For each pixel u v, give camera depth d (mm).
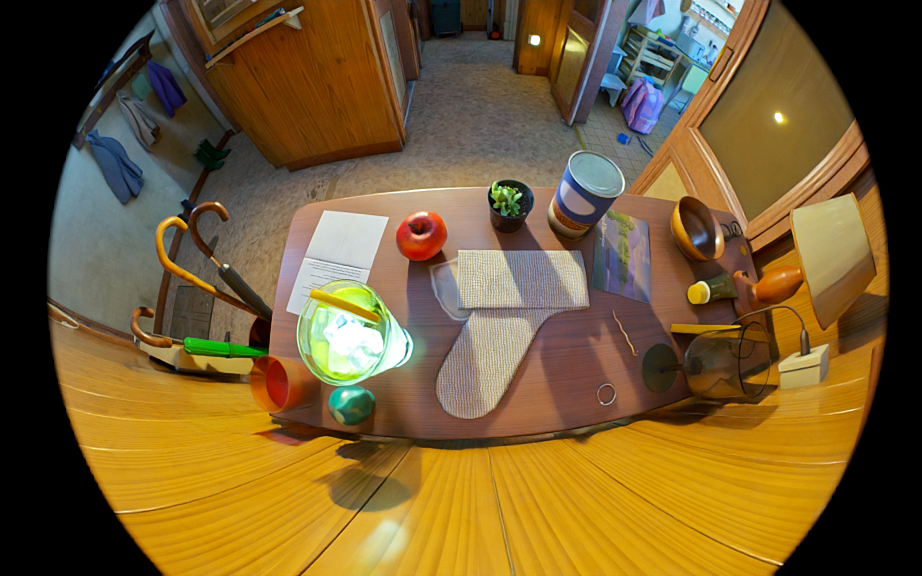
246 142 1667
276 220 1331
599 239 363
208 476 84
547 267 343
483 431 286
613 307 331
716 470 91
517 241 363
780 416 92
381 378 307
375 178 1393
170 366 441
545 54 1561
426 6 1700
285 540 64
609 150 1474
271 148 1291
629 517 89
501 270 342
